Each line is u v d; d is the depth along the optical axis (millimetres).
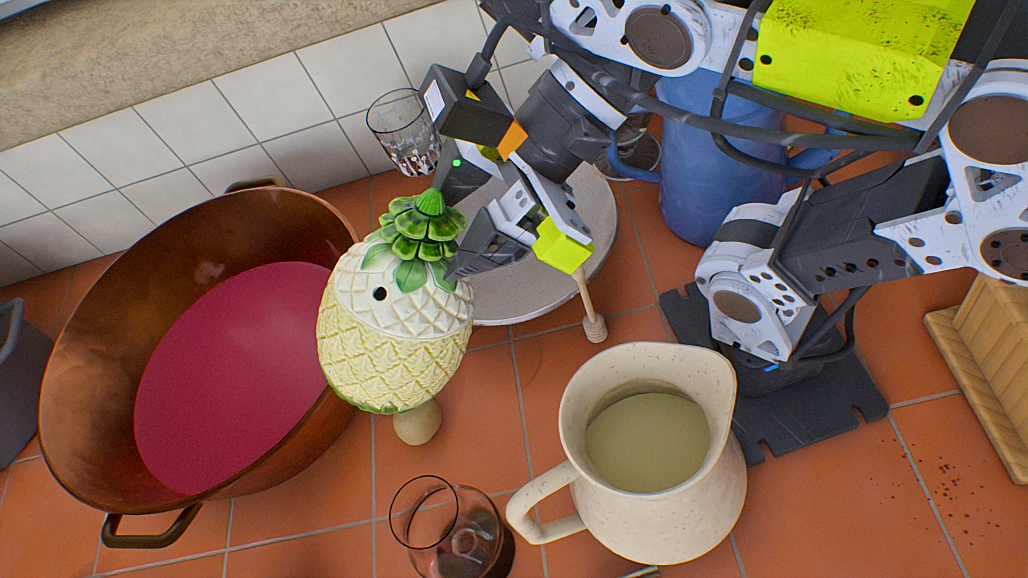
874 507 501
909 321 574
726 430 402
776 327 475
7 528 702
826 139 294
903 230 347
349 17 671
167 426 680
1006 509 477
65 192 818
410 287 442
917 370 549
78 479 577
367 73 738
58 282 913
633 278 672
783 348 490
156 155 791
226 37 670
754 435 546
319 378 663
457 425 633
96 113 721
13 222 846
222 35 668
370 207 830
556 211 384
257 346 708
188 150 791
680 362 448
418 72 746
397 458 630
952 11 274
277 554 607
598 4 329
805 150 618
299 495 635
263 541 618
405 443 636
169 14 672
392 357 454
